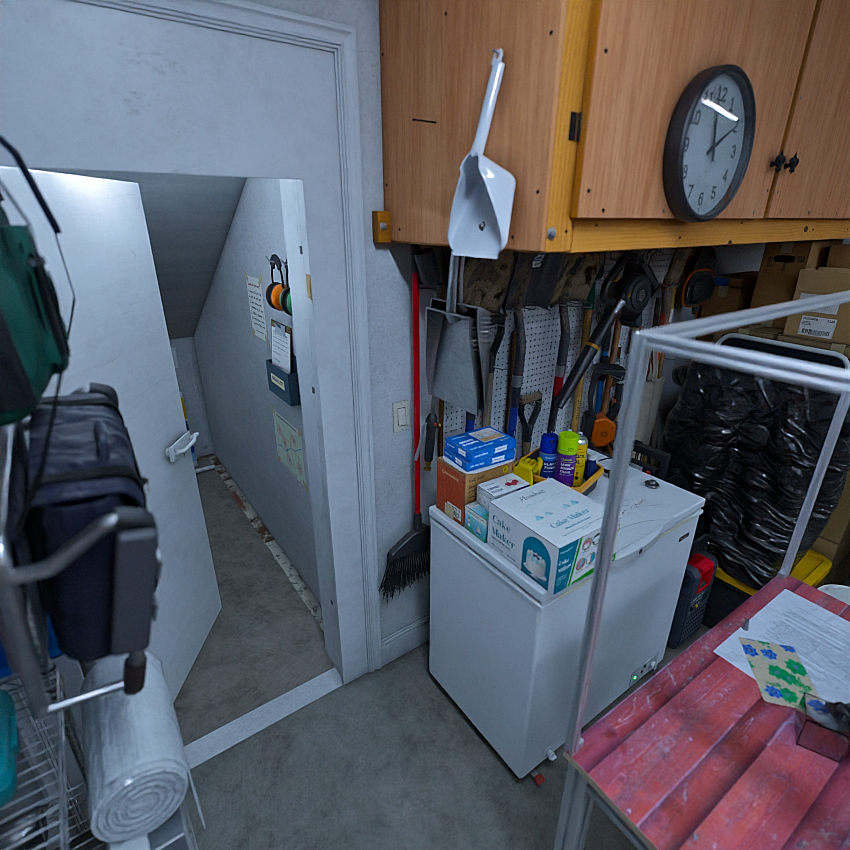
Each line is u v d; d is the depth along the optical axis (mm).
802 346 2190
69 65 1009
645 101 1053
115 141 1089
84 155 1066
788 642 1316
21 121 995
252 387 2657
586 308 2115
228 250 2462
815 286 2128
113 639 710
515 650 1521
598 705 1857
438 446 1955
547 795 1679
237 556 2853
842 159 1699
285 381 2049
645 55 1011
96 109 1054
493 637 1606
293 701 1998
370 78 1362
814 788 980
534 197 1034
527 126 1010
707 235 1408
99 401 914
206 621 2234
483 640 1659
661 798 962
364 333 1584
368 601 1985
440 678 1986
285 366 2074
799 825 920
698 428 2144
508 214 1050
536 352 2076
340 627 1952
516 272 1745
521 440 2203
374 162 1444
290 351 2007
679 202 1183
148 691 1070
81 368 1409
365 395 1665
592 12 928
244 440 3087
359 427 1693
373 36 1333
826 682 1203
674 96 1101
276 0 1181
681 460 2232
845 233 1993
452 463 1631
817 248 2266
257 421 2727
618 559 1506
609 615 1658
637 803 953
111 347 1546
